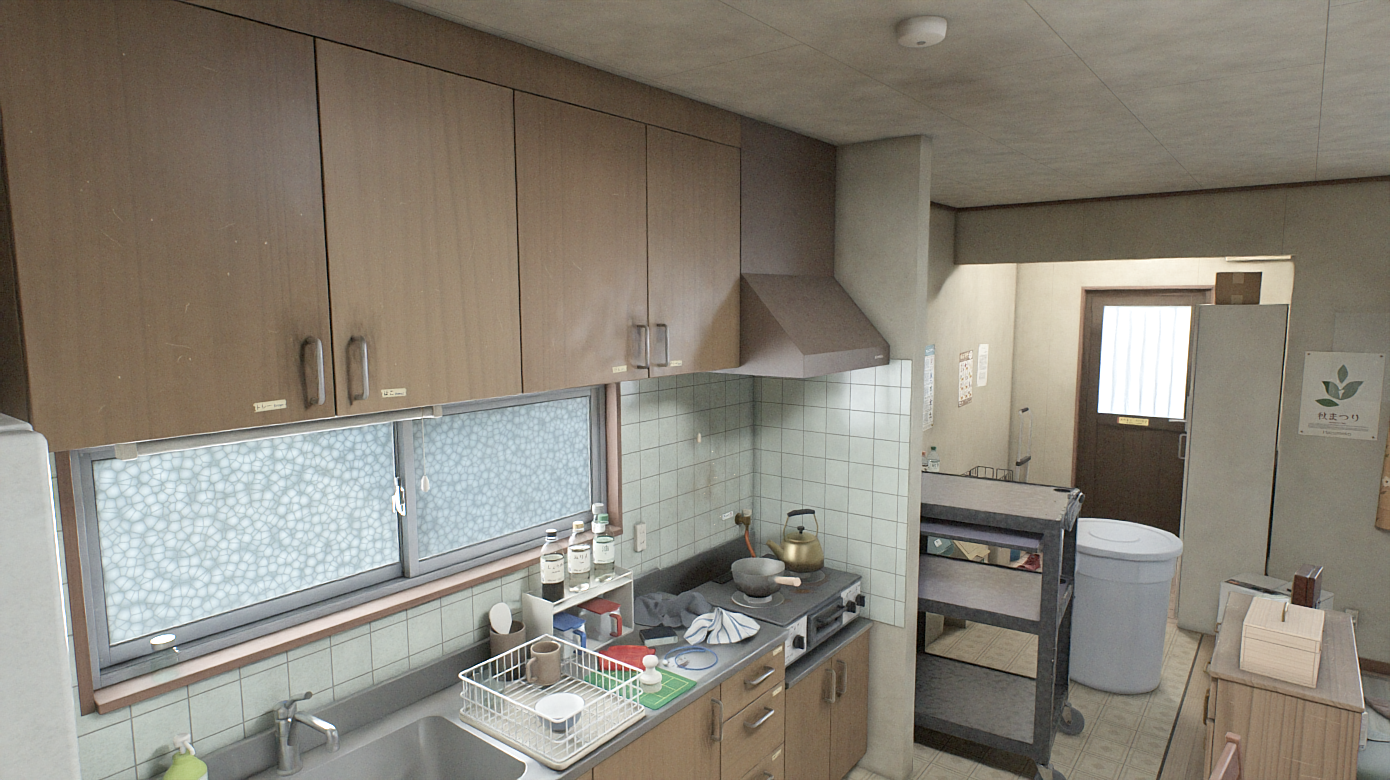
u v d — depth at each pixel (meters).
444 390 1.617
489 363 1.702
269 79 1.307
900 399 2.802
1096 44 1.730
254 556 1.793
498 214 1.693
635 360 2.074
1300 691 2.209
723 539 3.097
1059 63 1.869
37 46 1.069
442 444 2.130
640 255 2.061
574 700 1.880
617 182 1.974
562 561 2.225
